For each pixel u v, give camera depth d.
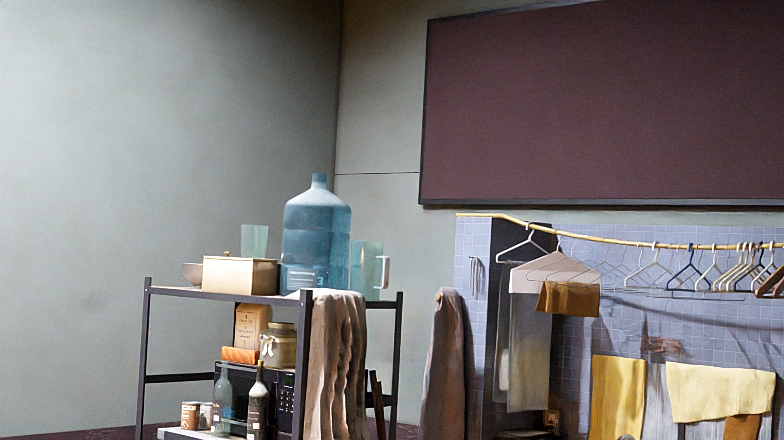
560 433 4.875
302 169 6.291
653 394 4.584
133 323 5.444
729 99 4.813
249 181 5.994
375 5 6.348
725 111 4.822
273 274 4.293
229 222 5.893
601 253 4.820
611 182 5.180
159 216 5.551
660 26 5.059
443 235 5.908
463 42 5.828
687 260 4.547
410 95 6.127
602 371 4.740
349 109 6.437
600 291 4.572
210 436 4.294
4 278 4.925
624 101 5.160
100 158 5.288
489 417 4.670
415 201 6.055
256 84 6.021
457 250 4.770
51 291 5.102
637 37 5.135
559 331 4.939
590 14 5.314
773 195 4.655
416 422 5.954
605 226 4.815
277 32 6.131
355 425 4.116
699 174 4.885
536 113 5.489
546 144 5.437
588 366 4.829
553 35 5.449
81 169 5.211
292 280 4.206
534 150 5.483
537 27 5.516
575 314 4.443
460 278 4.750
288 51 6.195
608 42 5.237
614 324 4.756
